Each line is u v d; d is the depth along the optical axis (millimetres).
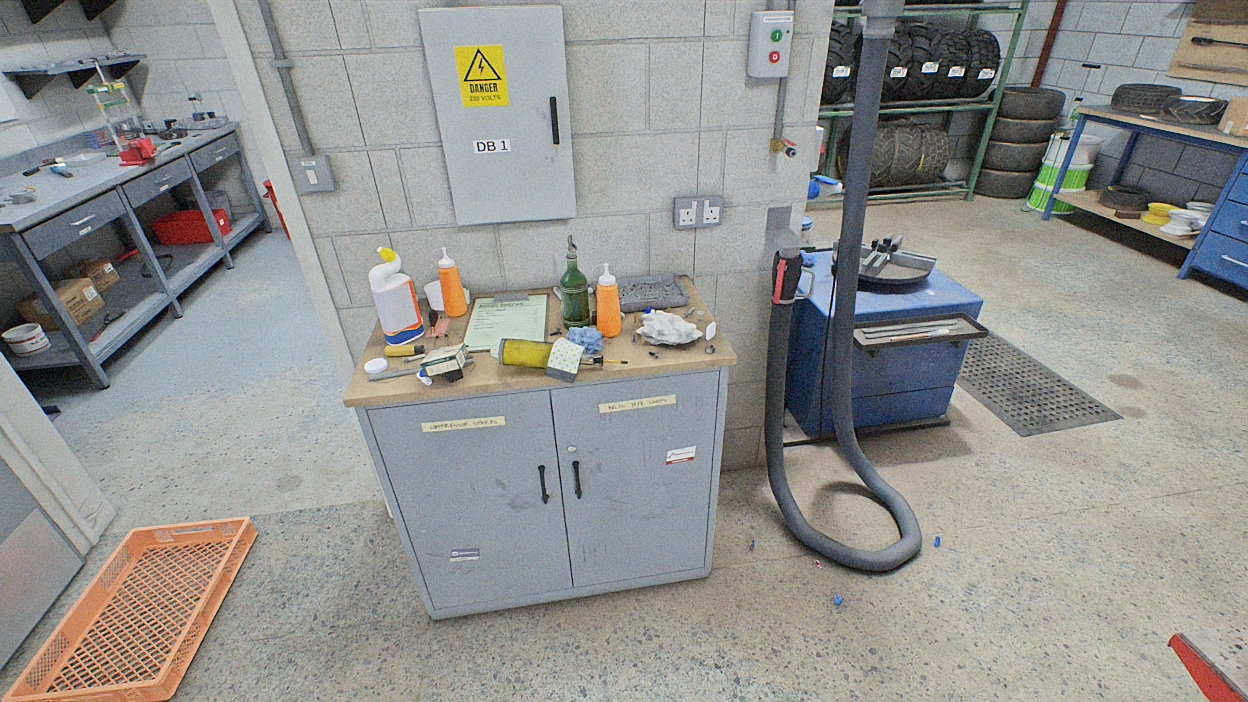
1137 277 3810
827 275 2461
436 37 1281
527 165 1462
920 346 2317
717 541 2041
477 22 1279
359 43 1354
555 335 1517
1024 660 1654
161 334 3409
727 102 1566
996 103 4798
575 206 1540
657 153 1609
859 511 2145
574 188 1514
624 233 1719
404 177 1534
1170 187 4325
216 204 4436
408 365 1407
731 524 2105
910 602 1821
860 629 1748
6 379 1812
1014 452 2398
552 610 1824
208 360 3148
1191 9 4054
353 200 1540
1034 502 2163
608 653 1701
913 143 4876
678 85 1522
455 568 1680
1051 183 4835
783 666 1657
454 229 1628
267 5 1275
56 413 2750
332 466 2409
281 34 1319
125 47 4117
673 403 1483
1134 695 1563
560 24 1308
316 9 1305
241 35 1301
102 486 2331
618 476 1590
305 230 1553
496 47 1310
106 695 1567
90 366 2848
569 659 1687
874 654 1681
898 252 2355
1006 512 2125
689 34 1461
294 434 2592
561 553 1721
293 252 4488
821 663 1662
